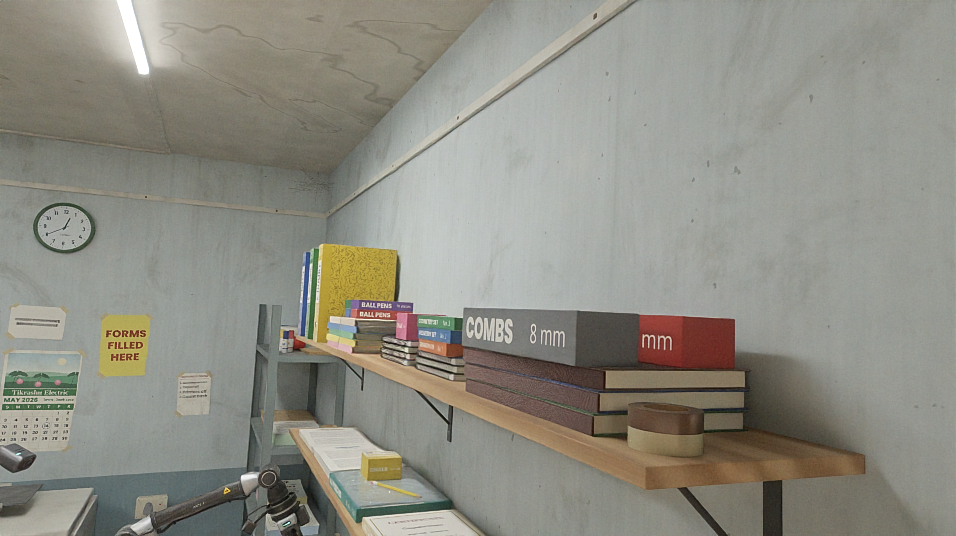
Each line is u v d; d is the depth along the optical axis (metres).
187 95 2.275
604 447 0.548
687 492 0.618
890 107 0.584
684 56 0.847
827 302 0.626
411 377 1.044
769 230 0.697
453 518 1.353
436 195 1.759
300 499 2.965
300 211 3.402
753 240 0.716
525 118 1.276
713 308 0.764
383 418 2.094
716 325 0.669
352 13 1.578
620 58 0.984
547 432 0.622
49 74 2.140
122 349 3.046
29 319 2.907
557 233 1.122
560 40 1.139
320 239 3.450
